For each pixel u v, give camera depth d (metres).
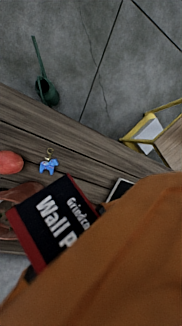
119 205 0.073
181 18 0.862
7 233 0.287
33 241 0.080
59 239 0.084
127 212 0.060
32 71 0.864
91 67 0.907
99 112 1.056
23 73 0.862
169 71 0.999
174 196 0.053
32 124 0.305
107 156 0.378
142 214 0.051
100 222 0.066
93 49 0.863
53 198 0.094
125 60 0.920
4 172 0.282
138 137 0.966
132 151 0.384
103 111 1.057
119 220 0.057
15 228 0.081
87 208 0.096
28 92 0.915
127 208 0.063
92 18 0.793
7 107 0.282
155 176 0.084
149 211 0.050
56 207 0.092
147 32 0.868
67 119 0.313
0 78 0.854
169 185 0.061
